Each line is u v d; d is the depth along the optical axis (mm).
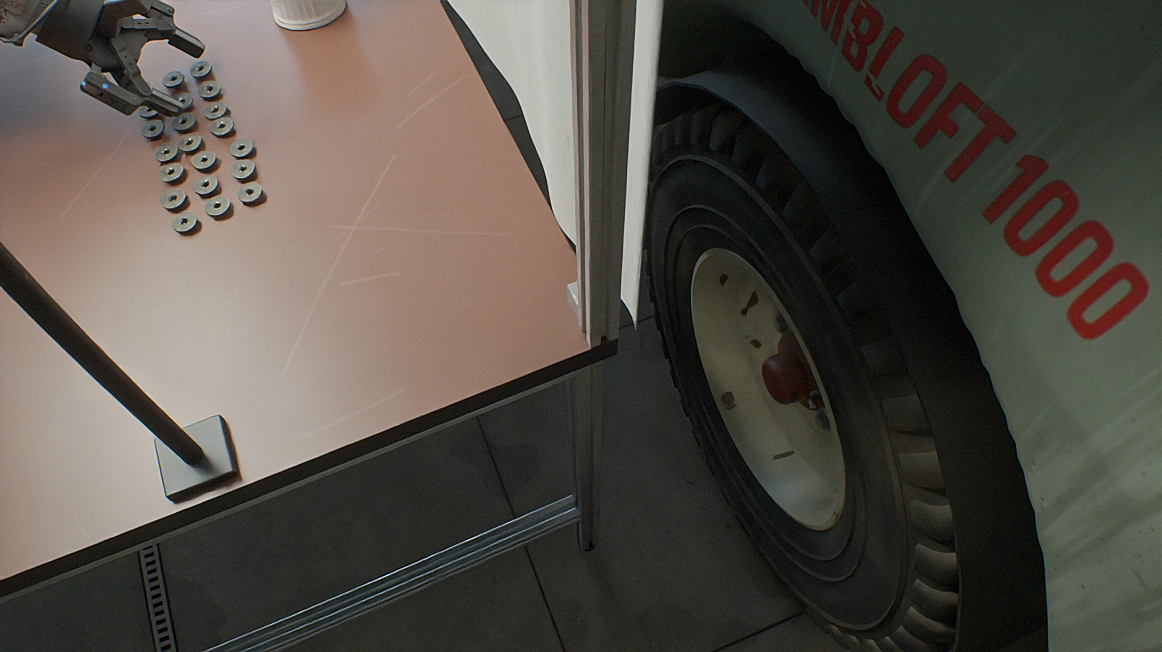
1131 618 579
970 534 757
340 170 908
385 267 844
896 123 647
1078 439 570
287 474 748
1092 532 593
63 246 863
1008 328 603
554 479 1490
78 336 551
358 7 1037
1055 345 567
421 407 767
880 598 964
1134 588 563
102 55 870
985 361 650
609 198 622
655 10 501
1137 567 552
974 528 756
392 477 1497
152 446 751
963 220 616
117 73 901
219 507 746
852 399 859
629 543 1432
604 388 1578
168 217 879
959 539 755
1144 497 524
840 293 815
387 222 872
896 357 779
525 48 804
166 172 900
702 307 1281
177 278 841
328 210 881
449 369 786
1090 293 541
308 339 804
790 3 740
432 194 890
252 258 852
